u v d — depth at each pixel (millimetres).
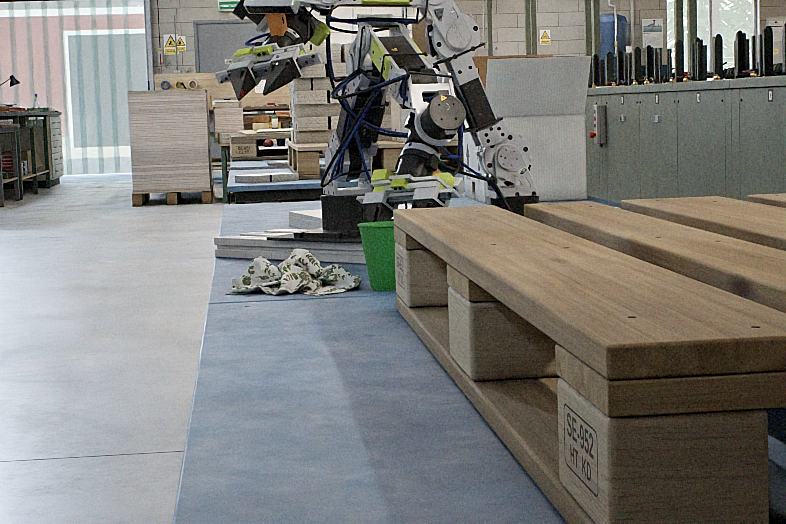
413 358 1658
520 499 1055
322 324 1942
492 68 4037
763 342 864
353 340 1800
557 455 1092
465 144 4461
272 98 17351
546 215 1902
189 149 13191
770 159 5712
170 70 20365
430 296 1911
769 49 6699
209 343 1814
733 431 867
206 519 1030
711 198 2038
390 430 1293
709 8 21204
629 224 1663
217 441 1273
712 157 6414
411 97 2324
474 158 4305
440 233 1629
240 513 1043
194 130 13178
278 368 1622
